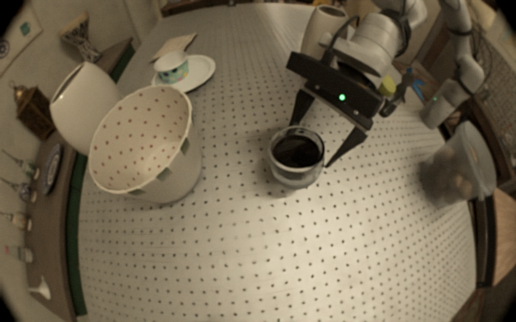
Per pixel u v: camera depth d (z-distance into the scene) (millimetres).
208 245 306
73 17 387
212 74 502
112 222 308
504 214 284
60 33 304
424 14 108
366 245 306
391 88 317
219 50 569
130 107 271
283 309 257
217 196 346
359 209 338
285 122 424
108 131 248
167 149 377
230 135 405
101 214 313
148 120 317
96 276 247
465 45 168
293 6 887
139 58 585
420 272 264
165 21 796
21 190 220
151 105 293
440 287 232
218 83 482
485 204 405
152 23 1298
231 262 295
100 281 246
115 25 911
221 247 306
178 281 272
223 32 646
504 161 538
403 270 273
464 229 293
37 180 330
